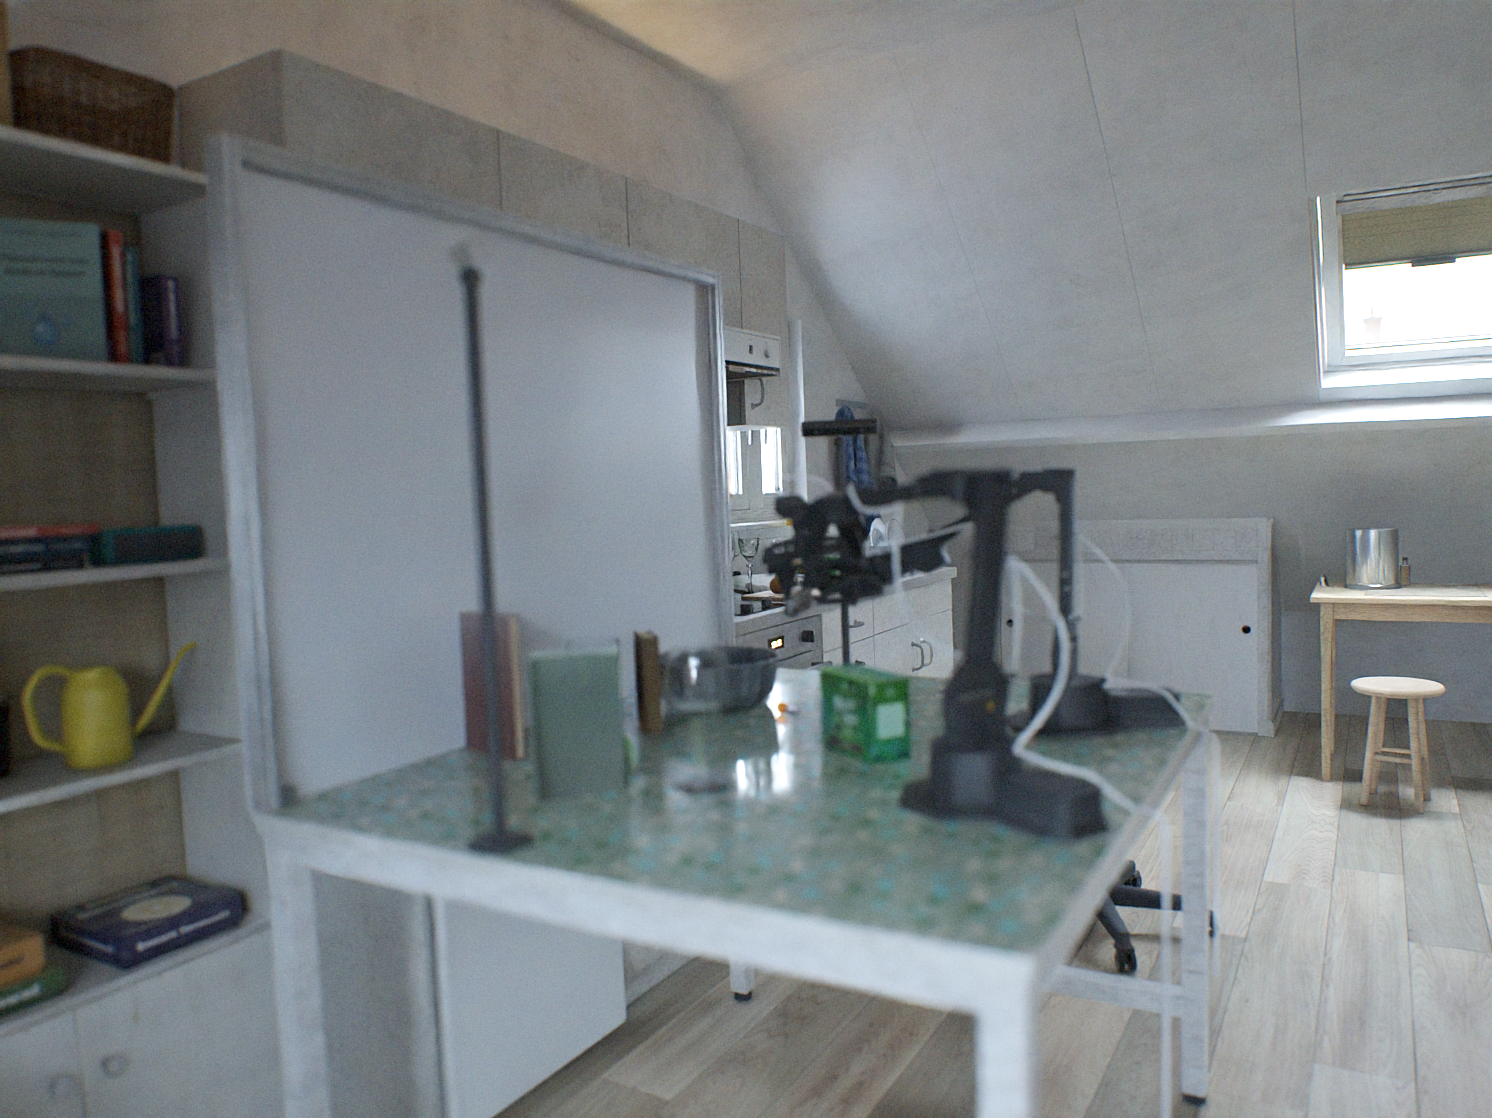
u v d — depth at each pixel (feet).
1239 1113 6.903
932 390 16.255
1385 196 11.874
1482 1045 7.547
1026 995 3.288
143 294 6.500
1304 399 14.247
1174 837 12.248
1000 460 17.154
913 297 14.800
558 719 5.086
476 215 6.195
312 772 5.357
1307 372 13.855
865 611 12.187
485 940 6.918
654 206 10.051
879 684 5.505
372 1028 6.860
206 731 6.952
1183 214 12.469
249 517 4.947
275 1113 6.712
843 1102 7.242
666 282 8.037
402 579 5.859
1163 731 5.984
